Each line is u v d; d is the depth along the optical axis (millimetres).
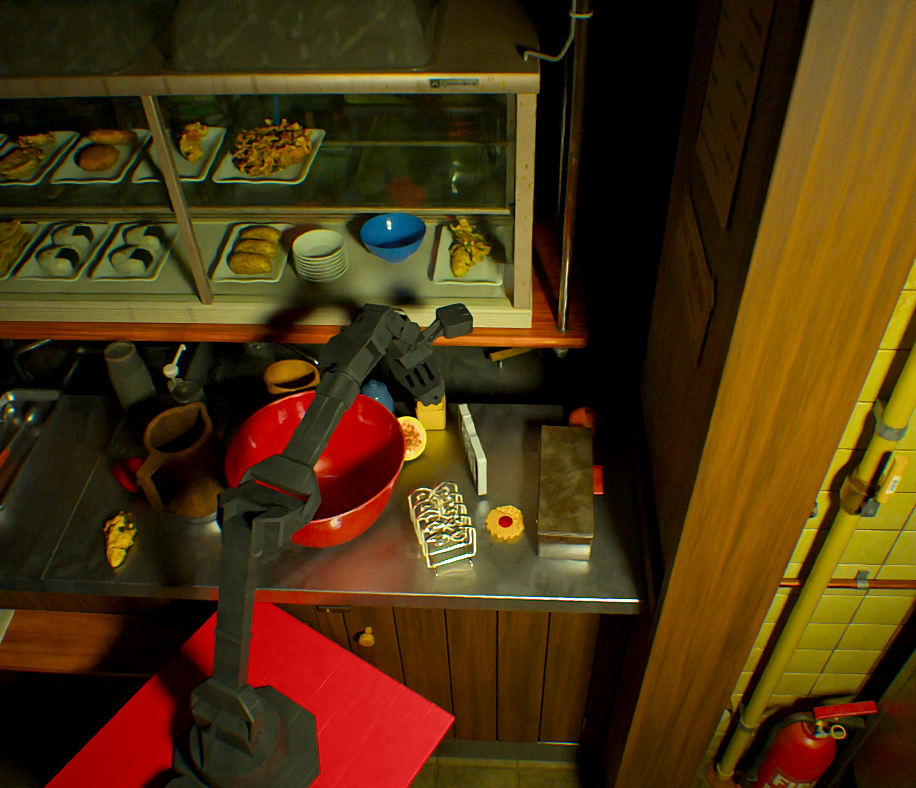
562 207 1663
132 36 1231
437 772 2038
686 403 1109
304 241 1382
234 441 1337
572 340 1455
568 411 1578
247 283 1531
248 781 1099
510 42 1239
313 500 1036
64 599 1621
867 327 802
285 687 1264
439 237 1627
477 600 1298
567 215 1307
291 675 1278
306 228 1661
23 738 2108
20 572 1335
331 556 1350
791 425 900
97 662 1567
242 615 1022
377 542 1369
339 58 1208
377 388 1504
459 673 1744
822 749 1673
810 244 740
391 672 1755
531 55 1178
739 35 851
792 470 950
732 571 1094
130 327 1500
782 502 991
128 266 1521
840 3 595
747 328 810
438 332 1219
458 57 1201
